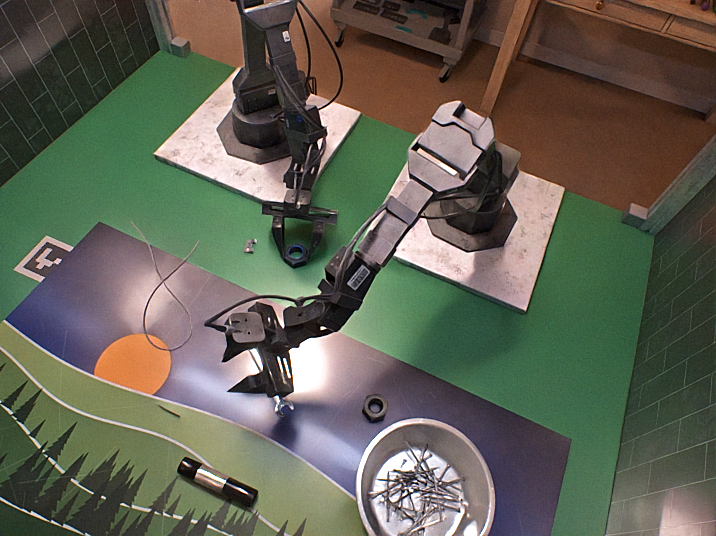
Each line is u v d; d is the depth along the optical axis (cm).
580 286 105.9
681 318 86.1
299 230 109.1
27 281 98.5
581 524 81.4
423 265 104.1
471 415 89.5
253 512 79.0
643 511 73.0
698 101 263.9
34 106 110.1
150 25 132.0
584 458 87.0
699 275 86.3
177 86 131.4
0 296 96.4
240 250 105.4
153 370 90.2
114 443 83.2
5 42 98.6
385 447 81.6
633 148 249.3
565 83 273.5
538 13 265.1
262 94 110.9
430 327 98.6
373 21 255.6
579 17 258.0
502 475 84.3
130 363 90.6
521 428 88.8
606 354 97.9
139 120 123.9
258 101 111.8
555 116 258.4
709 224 90.7
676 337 85.1
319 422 87.1
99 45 119.5
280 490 81.0
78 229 105.7
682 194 104.2
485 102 251.3
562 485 84.4
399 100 257.5
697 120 263.8
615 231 114.5
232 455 83.4
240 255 104.8
